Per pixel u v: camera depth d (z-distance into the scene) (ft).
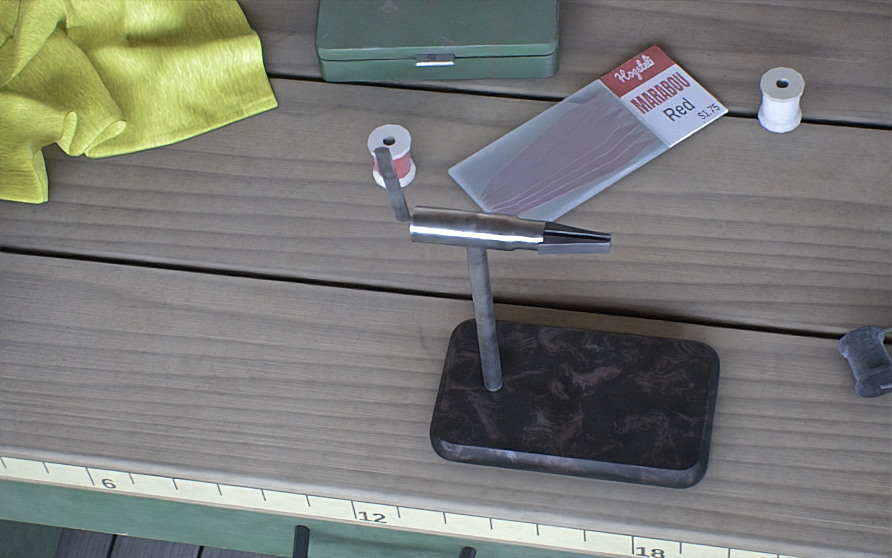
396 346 3.605
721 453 3.407
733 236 3.684
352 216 3.797
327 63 3.962
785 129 3.817
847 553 3.277
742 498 3.351
